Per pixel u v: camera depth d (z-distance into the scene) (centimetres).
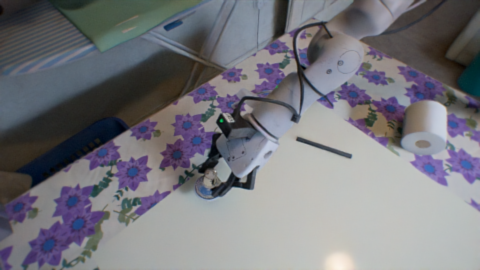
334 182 60.1
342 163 62.9
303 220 55.2
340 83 43.7
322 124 69.8
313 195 58.4
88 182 61.2
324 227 54.3
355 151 64.8
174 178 61.4
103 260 51.3
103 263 51.0
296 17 172.4
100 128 134.1
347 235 53.3
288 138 67.4
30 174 120.4
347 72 41.8
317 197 58.1
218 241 53.0
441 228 53.8
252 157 47.5
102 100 130.5
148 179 61.4
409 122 62.4
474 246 51.7
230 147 50.5
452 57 194.1
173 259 51.2
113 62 122.3
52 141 124.9
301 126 69.5
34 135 117.0
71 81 114.0
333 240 52.8
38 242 53.6
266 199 58.0
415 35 213.6
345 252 51.5
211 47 161.6
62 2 82.2
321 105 73.7
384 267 49.8
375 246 52.0
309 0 173.0
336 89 77.3
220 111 73.1
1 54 68.4
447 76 185.4
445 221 54.6
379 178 60.5
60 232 54.7
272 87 78.2
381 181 60.1
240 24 167.3
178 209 57.0
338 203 57.2
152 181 61.1
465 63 190.5
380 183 59.8
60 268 50.7
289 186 59.7
